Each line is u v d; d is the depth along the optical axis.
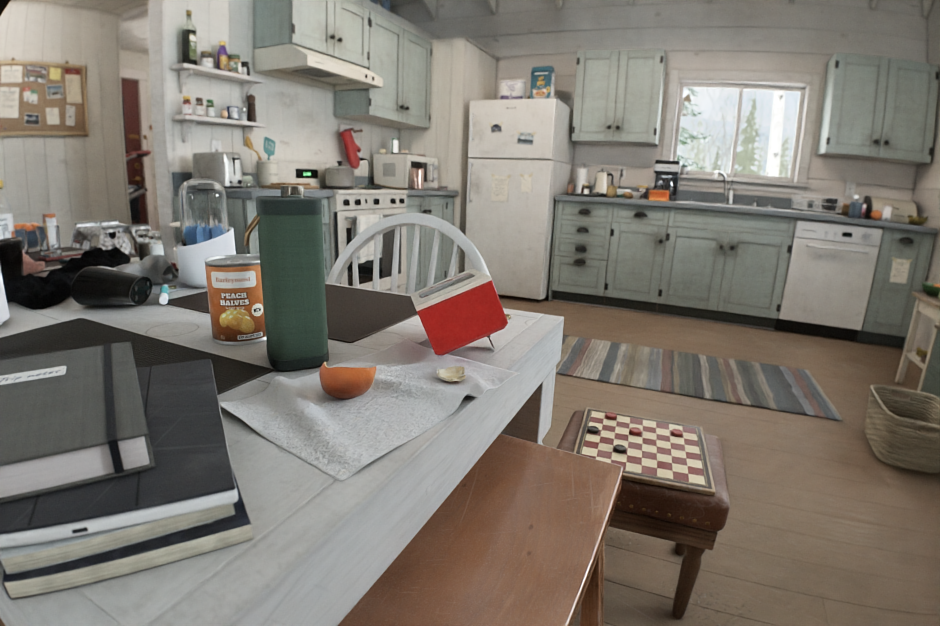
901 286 3.196
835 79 3.274
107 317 0.763
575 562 0.533
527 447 0.732
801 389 2.519
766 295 3.597
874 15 3.267
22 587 0.227
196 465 0.316
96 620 0.228
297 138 3.273
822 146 3.507
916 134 3.136
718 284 3.713
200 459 0.324
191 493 0.287
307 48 2.824
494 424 0.603
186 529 0.290
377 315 0.835
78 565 0.248
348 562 0.343
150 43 2.310
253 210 2.341
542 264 4.080
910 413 1.983
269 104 3.000
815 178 3.754
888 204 3.170
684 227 3.718
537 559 0.536
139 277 0.834
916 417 1.969
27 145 2.638
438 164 4.295
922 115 3.085
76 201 3.003
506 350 0.691
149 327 0.723
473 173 4.134
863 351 3.233
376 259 1.234
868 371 2.835
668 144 4.138
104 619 0.230
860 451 1.889
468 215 4.244
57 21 2.606
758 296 3.622
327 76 3.195
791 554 1.318
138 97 4.920
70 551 0.250
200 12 2.430
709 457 1.148
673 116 4.067
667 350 3.083
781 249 3.475
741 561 1.299
